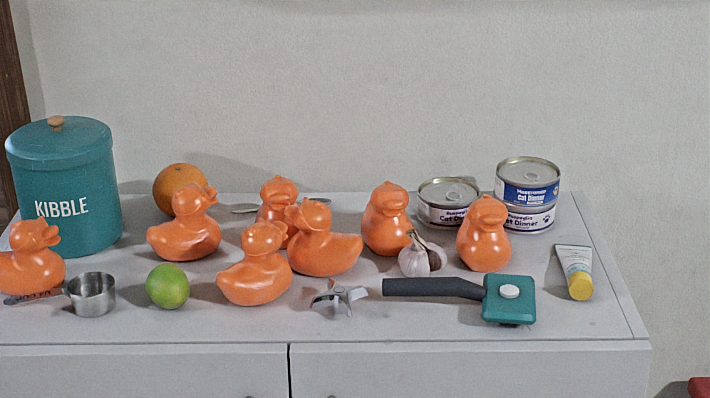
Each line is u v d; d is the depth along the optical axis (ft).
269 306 3.624
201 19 4.155
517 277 3.631
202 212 3.877
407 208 4.311
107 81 4.290
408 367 3.408
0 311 3.611
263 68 4.262
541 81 4.292
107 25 4.167
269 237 3.561
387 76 4.280
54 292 3.545
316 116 4.372
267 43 4.207
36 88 4.305
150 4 4.123
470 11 4.139
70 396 3.468
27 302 3.664
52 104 4.342
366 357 3.387
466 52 4.227
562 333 3.451
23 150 3.755
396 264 3.884
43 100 4.333
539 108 4.354
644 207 4.598
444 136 4.420
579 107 4.352
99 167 3.860
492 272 3.823
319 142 4.433
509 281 3.607
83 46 4.212
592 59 4.243
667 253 4.720
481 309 3.592
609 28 4.176
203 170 4.501
